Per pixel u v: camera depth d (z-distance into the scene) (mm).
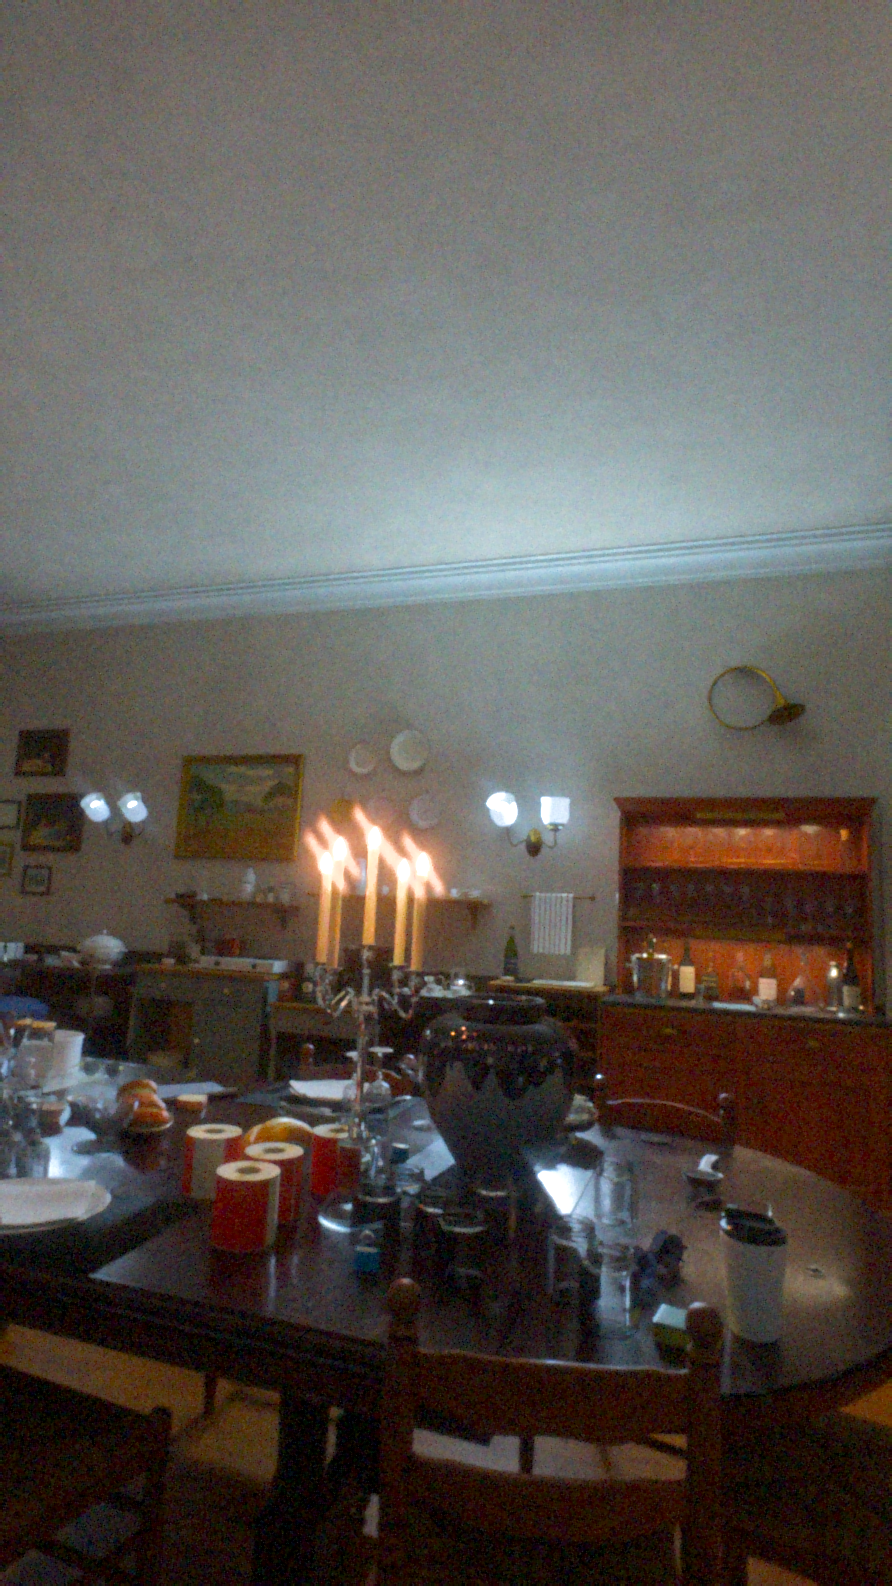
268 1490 1900
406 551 4990
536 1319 1133
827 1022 3812
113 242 2753
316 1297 1166
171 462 4112
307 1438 1529
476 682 5133
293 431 3793
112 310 3071
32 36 2105
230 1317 1113
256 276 2871
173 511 4626
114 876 5773
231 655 5732
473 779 5048
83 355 3334
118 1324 1196
